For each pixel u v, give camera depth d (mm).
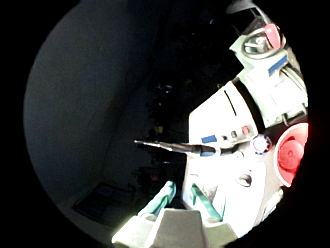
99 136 1697
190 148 125
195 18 1491
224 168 157
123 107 3239
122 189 1536
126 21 621
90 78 830
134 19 721
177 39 3166
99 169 1655
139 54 2309
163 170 1169
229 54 786
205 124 258
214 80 1224
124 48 1297
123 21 566
